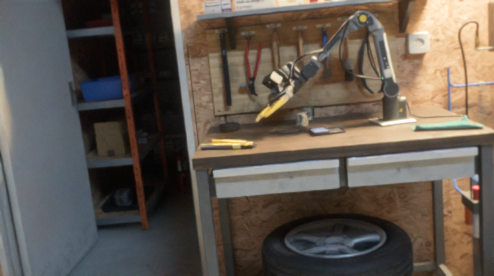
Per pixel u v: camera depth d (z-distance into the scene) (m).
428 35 2.269
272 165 1.794
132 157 3.685
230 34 2.236
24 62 2.830
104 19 3.823
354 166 1.818
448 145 1.774
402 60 2.337
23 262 2.708
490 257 1.857
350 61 2.297
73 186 3.319
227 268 2.480
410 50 2.283
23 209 2.694
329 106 2.385
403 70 2.344
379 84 2.343
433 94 2.359
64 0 3.823
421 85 2.354
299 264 1.912
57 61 3.239
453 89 2.352
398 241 2.005
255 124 2.356
